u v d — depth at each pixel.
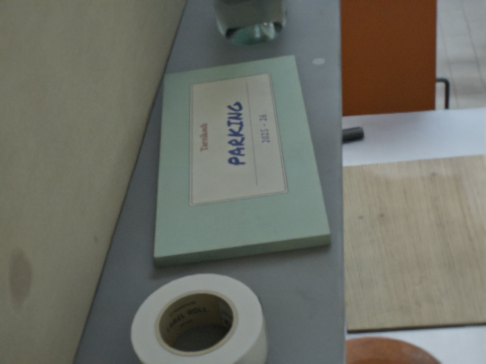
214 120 0.580
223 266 0.473
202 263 0.477
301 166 0.522
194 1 0.761
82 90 0.472
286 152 0.536
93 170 0.484
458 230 1.051
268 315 0.437
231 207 0.500
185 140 0.565
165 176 0.536
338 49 0.651
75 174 0.453
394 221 1.083
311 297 0.443
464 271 0.993
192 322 0.436
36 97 0.405
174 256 0.475
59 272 0.423
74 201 0.450
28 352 0.380
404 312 0.956
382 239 1.059
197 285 0.428
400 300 0.972
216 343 0.427
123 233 0.510
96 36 0.502
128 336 0.441
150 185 0.545
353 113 1.481
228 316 0.424
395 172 1.164
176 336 0.433
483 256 1.008
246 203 0.501
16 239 0.374
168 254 0.475
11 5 0.382
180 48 0.692
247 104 0.590
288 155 0.533
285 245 0.473
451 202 1.095
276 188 0.508
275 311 0.439
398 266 1.017
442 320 0.938
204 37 0.701
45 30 0.421
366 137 1.251
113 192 0.519
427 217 1.079
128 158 0.556
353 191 1.145
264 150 0.542
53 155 0.423
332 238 0.477
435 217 1.077
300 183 0.508
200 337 0.432
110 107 0.522
